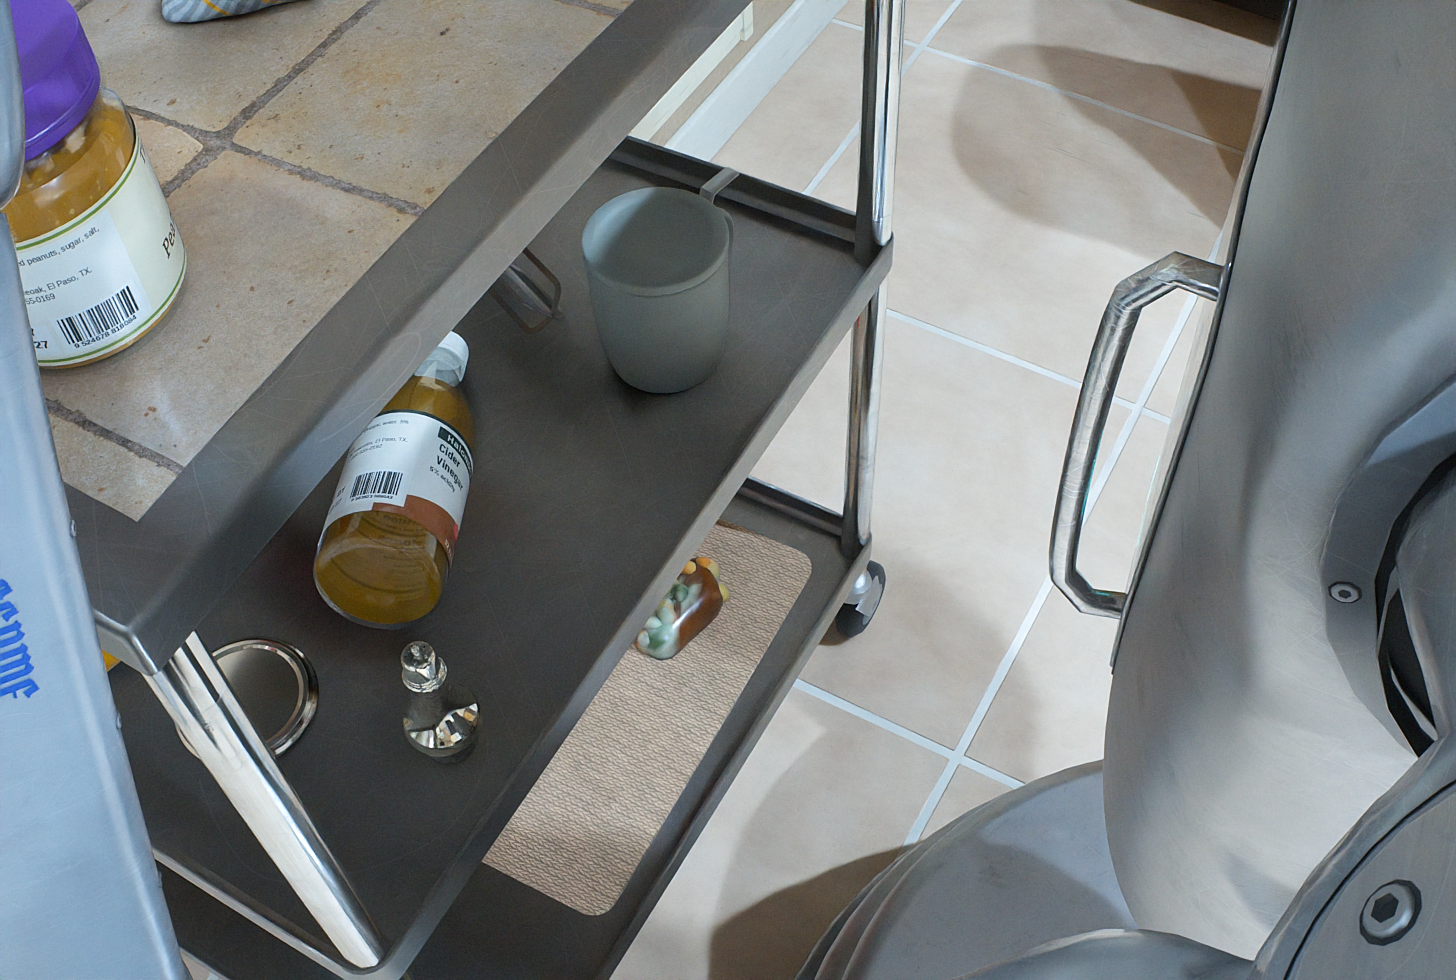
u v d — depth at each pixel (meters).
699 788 1.198
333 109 0.595
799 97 1.893
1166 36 1.939
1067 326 1.646
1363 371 0.212
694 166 1.066
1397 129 0.203
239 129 0.592
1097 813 1.018
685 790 1.197
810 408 1.598
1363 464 0.222
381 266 0.541
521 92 0.592
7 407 0.273
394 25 0.625
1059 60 1.915
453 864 0.768
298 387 0.510
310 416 0.502
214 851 0.801
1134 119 1.842
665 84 0.623
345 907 0.679
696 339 0.919
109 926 0.353
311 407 0.504
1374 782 0.289
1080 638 1.422
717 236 0.892
